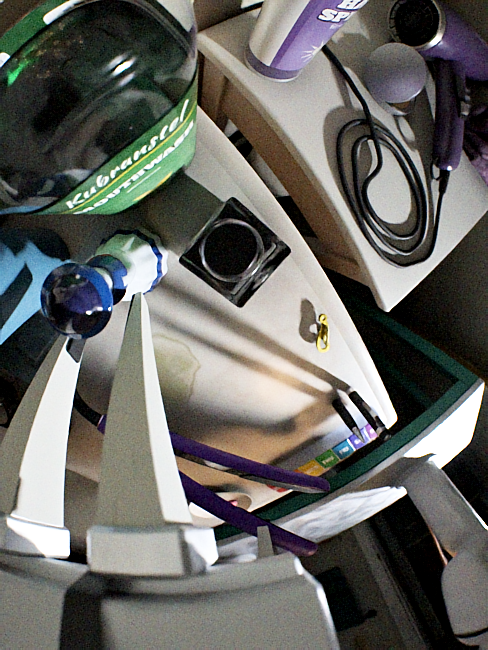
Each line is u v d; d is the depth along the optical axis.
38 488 0.051
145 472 0.050
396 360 1.340
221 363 0.227
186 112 0.062
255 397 0.252
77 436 0.240
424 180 0.200
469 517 0.243
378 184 0.198
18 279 0.097
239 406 0.254
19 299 0.100
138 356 0.081
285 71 0.129
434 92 0.151
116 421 0.061
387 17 0.103
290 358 0.238
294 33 0.082
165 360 0.216
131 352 0.083
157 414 0.073
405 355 1.120
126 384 0.072
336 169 0.188
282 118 0.163
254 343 0.224
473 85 0.139
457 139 0.149
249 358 0.230
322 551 1.028
